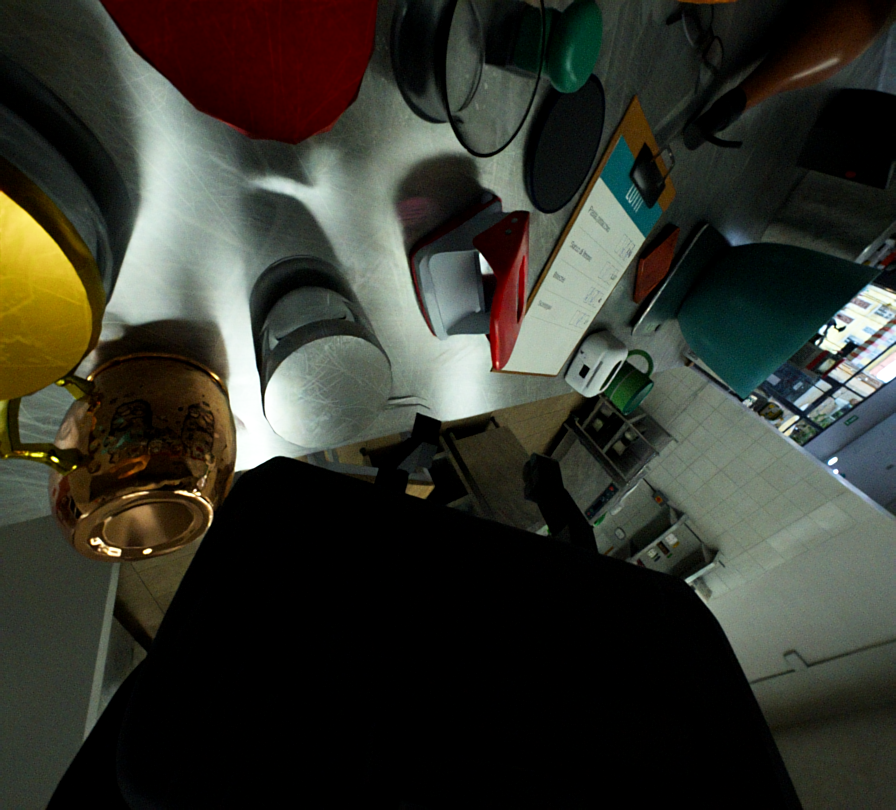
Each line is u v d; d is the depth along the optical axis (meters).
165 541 0.191
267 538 0.088
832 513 2.497
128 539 0.175
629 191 0.386
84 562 0.782
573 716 0.085
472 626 0.090
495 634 0.090
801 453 2.608
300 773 0.063
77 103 0.138
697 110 0.373
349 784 0.064
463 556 0.102
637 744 0.085
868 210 0.648
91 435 0.162
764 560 2.867
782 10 0.350
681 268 0.597
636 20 0.261
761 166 0.563
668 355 1.038
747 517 2.939
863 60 0.535
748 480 2.908
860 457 6.761
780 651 2.842
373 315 0.292
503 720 0.080
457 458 2.136
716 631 0.109
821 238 0.712
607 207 0.381
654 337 0.828
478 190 0.274
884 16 0.315
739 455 2.945
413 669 0.081
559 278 0.415
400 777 0.067
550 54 0.173
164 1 0.081
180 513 0.184
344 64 0.107
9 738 0.582
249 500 0.093
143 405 0.177
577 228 0.373
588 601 0.105
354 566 0.090
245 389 0.265
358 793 0.064
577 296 0.469
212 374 0.238
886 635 2.338
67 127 0.140
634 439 3.397
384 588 0.089
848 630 2.492
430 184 0.247
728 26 0.320
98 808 0.061
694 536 3.319
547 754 0.076
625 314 0.625
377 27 0.176
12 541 0.765
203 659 0.069
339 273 0.250
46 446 0.147
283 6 0.092
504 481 2.081
